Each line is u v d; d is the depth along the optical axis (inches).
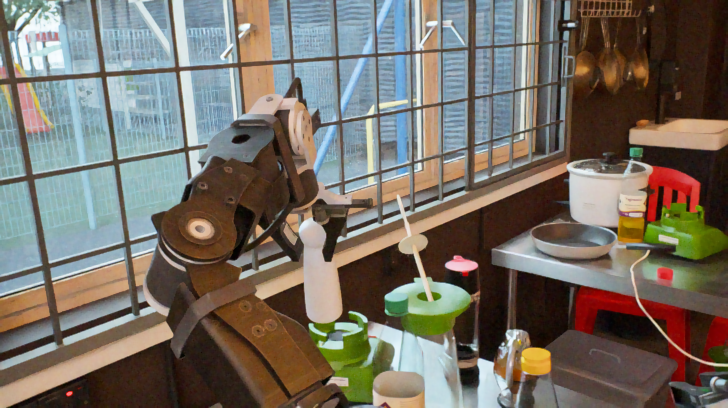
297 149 26.11
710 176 117.07
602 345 89.58
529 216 97.88
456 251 83.05
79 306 48.60
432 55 78.66
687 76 140.44
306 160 27.18
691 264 72.47
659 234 75.35
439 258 80.18
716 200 123.44
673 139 119.44
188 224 19.24
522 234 85.51
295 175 25.40
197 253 18.63
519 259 77.90
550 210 103.40
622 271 71.19
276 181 23.96
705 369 91.60
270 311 18.69
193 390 53.91
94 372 46.82
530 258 76.84
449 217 78.42
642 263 73.35
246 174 21.78
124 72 43.73
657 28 128.01
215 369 18.12
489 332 93.35
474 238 86.10
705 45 136.80
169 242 18.50
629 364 84.28
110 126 43.48
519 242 82.32
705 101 141.07
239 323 17.98
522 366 41.46
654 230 75.83
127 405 49.31
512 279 80.69
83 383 44.91
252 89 58.52
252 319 18.25
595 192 83.01
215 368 18.11
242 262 56.84
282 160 27.34
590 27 104.92
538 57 99.67
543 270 76.02
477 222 86.10
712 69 141.61
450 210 78.36
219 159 22.07
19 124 39.09
